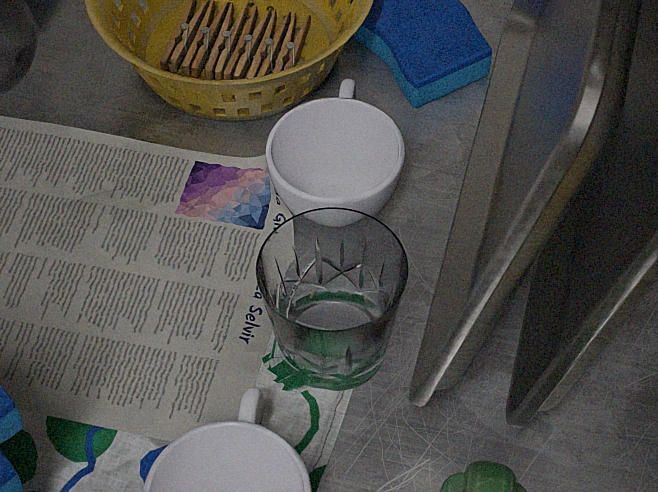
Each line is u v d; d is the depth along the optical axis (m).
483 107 0.850
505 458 0.722
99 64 0.913
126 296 0.790
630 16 0.541
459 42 0.884
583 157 0.523
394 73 0.895
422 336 0.772
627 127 0.750
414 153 0.859
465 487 0.625
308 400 0.745
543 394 0.657
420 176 0.847
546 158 0.656
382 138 0.811
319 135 0.825
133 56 0.824
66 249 0.813
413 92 0.871
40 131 0.870
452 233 0.787
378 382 0.753
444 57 0.875
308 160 0.830
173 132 0.873
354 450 0.726
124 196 0.839
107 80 0.903
